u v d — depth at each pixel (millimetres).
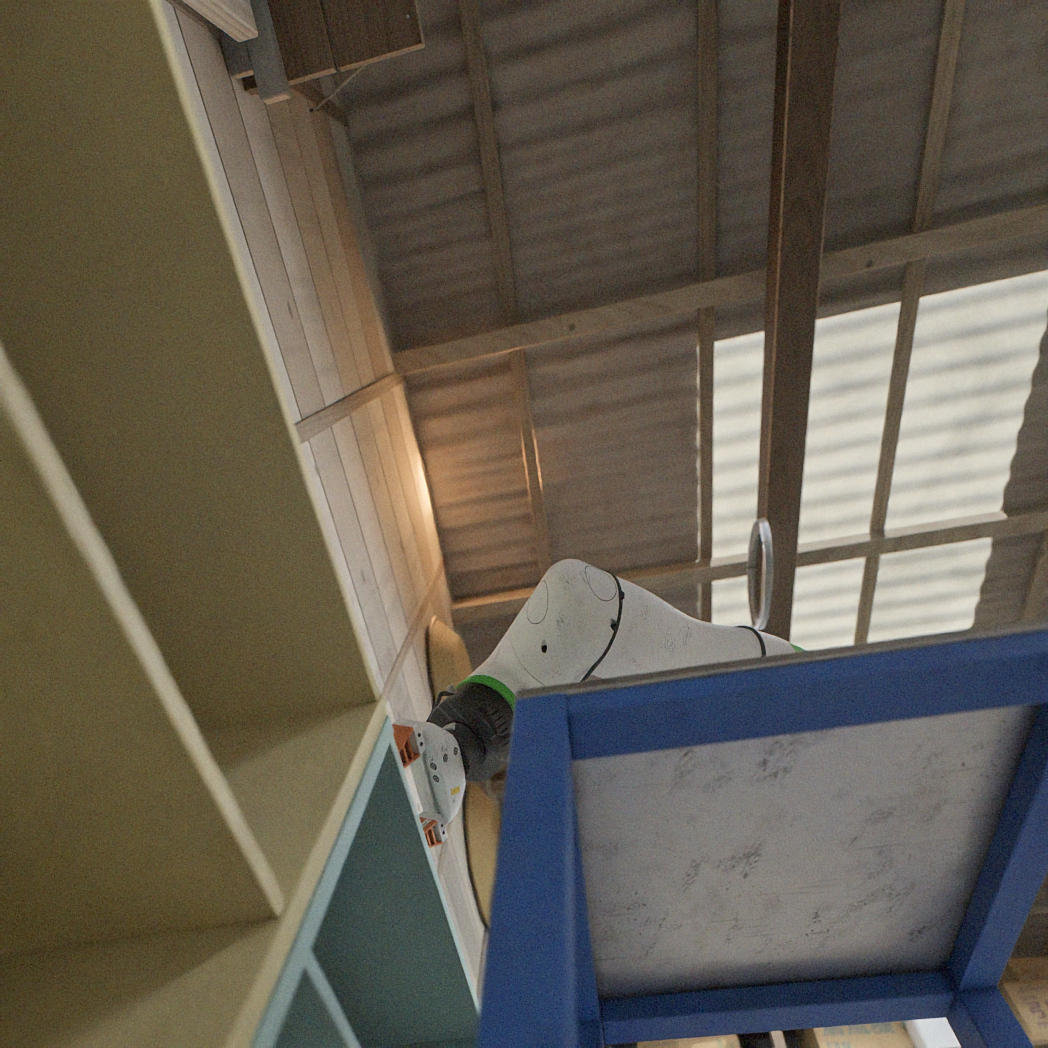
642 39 1603
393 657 1678
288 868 427
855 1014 692
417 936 774
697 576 2245
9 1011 373
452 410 2099
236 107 1120
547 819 393
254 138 1177
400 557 1824
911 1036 2894
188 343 438
